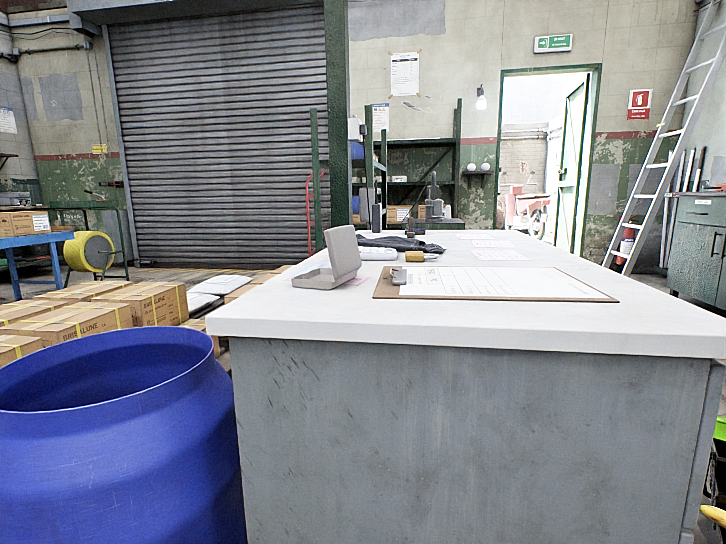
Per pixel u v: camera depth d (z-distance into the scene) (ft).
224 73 14.131
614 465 1.435
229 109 14.397
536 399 1.433
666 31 11.825
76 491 1.641
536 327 1.343
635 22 11.907
